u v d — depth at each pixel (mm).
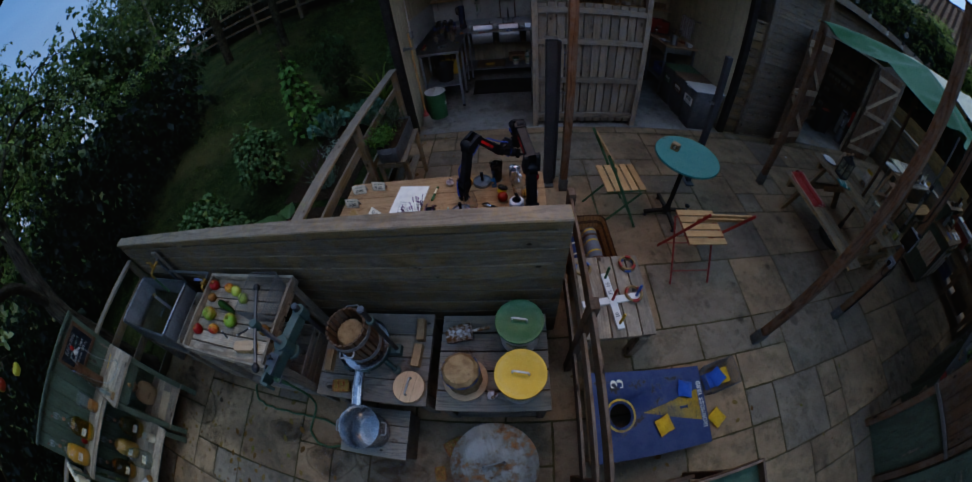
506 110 4350
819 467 1098
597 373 1154
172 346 1639
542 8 2812
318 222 1424
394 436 1589
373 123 2934
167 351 2071
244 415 1831
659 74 4481
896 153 2671
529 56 5174
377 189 2151
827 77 3962
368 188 2187
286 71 3632
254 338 1026
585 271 1415
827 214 2096
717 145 3576
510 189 2047
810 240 2431
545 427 1787
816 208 2161
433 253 1517
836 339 1702
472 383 1434
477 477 1189
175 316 1583
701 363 1901
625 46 3067
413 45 3746
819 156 2249
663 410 1615
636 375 1758
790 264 2294
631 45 3047
